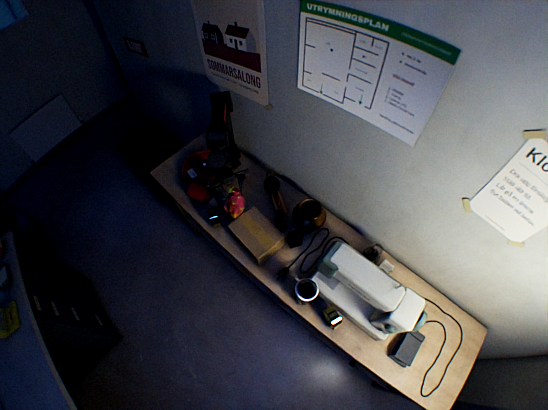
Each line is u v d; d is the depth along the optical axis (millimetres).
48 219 2069
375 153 724
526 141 356
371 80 557
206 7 727
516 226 481
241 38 748
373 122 647
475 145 463
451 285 836
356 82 593
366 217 979
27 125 2082
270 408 1276
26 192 2299
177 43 1028
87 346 1208
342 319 877
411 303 647
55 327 915
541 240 434
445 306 868
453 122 473
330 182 998
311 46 601
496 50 300
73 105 2548
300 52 641
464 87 400
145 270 1797
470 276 725
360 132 710
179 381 1360
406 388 709
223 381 1374
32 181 2396
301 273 984
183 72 1196
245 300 1680
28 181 2403
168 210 2098
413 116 542
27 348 666
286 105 858
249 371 1413
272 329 1568
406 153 637
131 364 1398
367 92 591
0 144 1927
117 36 1476
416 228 801
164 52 1177
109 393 1260
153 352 1460
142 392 1295
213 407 1274
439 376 716
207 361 1445
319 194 1119
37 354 661
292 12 555
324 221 1022
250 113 1053
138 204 2142
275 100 879
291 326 1576
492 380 775
